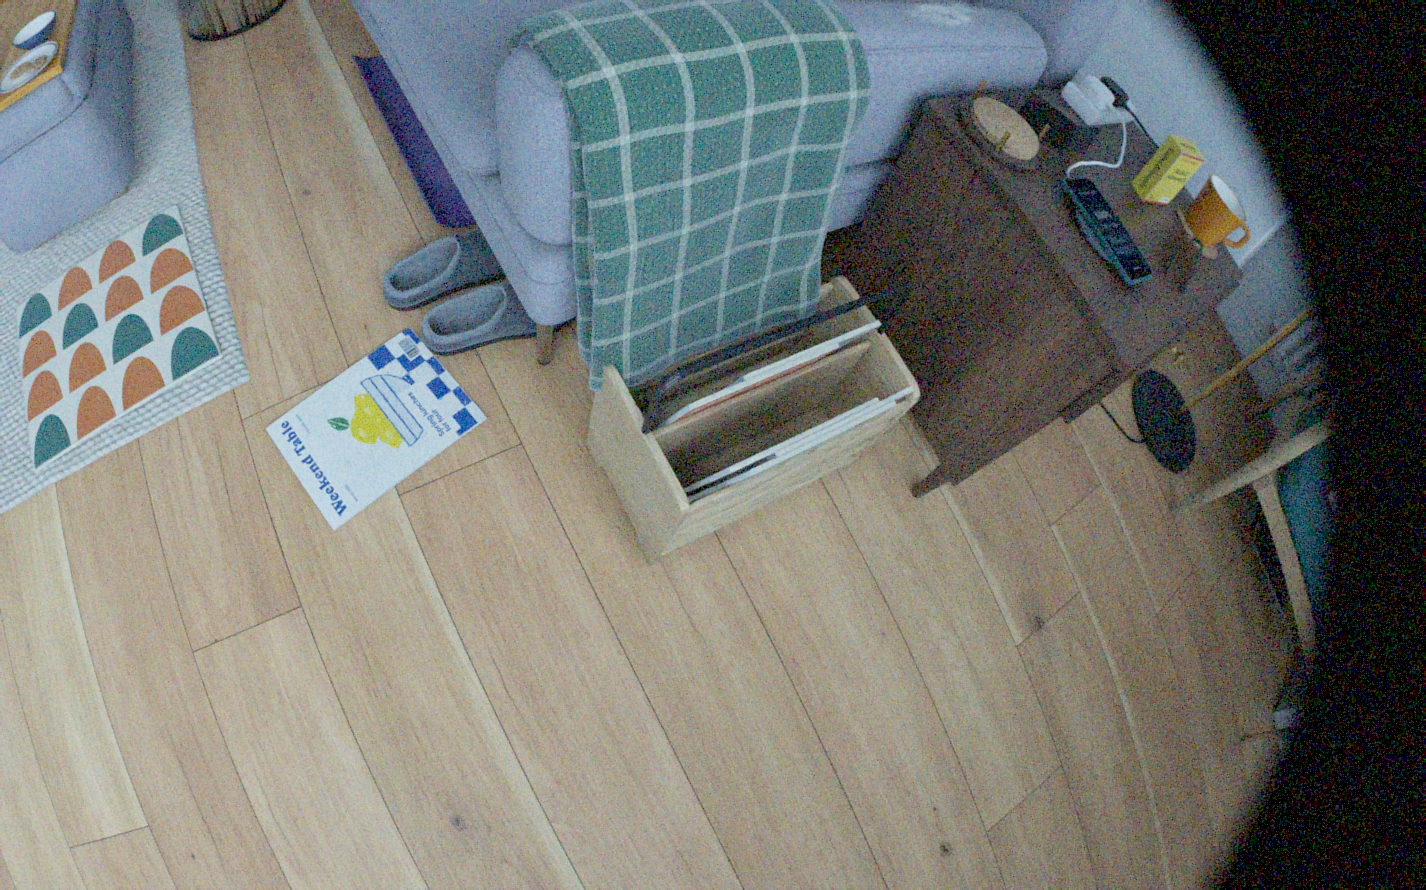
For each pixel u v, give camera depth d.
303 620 0.996
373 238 1.218
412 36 0.808
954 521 1.070
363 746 0.939
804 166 0.686
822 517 1.067
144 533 1.029
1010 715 0.960
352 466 1.069
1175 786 0.890
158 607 0.990
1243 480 0.838
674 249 0.722
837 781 0.933
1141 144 0.693
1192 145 0.540
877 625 1.012
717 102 0.569
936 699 0.972
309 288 1.181
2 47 0.929
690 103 0.562
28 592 0.983
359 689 0.966
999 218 0.651
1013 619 1.015
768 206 0.730
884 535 1.059
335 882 0.868
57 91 0.880
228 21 1.412
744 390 0.830
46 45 0.881
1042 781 0.918
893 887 0.871
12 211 1.034
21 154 0.937
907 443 1.113
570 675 0.983
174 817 0.882
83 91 0.948
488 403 1.114
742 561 1.042
